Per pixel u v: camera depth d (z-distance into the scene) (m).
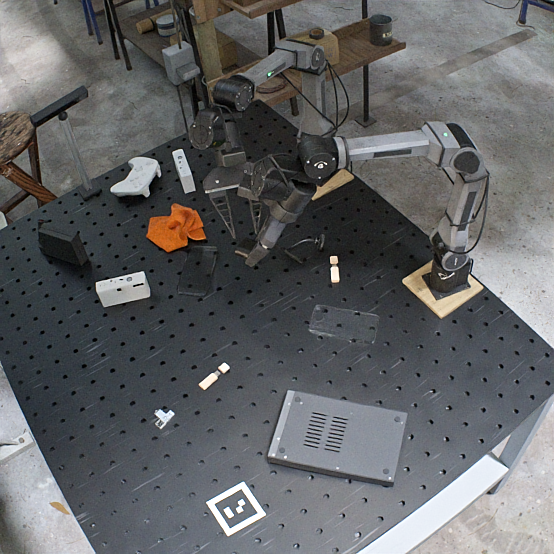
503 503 1.809
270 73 1.300
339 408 1.267
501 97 3.141
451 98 3.152
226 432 1.288
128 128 3.205
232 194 1.741
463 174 1.182
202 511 1.178
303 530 1.137
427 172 2.799
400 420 1.242
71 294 1.561
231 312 1.486
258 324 1.458
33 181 2.346
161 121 3.213
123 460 1.260
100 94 3.454
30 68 3.791
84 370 1.412
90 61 3.729
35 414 1.350
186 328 1.467
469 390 1.298
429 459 1.207
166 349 1.433
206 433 1.290
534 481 1.841
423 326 1.414
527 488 1.829
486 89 3.193
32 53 3.933
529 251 2.458
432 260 1.521
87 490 1.217
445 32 3.610
